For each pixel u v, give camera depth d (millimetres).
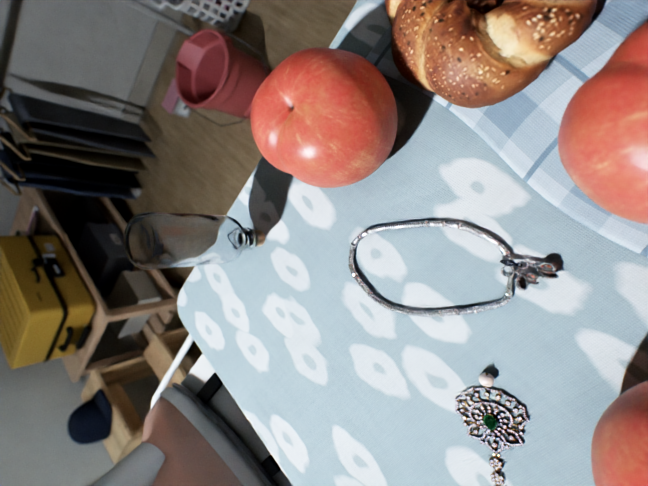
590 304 174
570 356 179
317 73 172
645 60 110
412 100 220
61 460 1354
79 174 1623
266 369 298
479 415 204
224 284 324
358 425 250
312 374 271
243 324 312
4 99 1578
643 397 130
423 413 223
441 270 214
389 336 234
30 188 1791
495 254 197
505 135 191
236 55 1264
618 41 164
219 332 330
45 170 1519
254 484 311
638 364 164
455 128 206
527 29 158
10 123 1308
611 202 126
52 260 1463
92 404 1394
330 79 171
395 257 230
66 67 1633
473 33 166
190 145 1760
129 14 1634
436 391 218
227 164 1613
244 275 309
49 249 1514
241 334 314
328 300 260
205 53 1389
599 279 171
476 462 206
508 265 189
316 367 269
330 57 176
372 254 239
